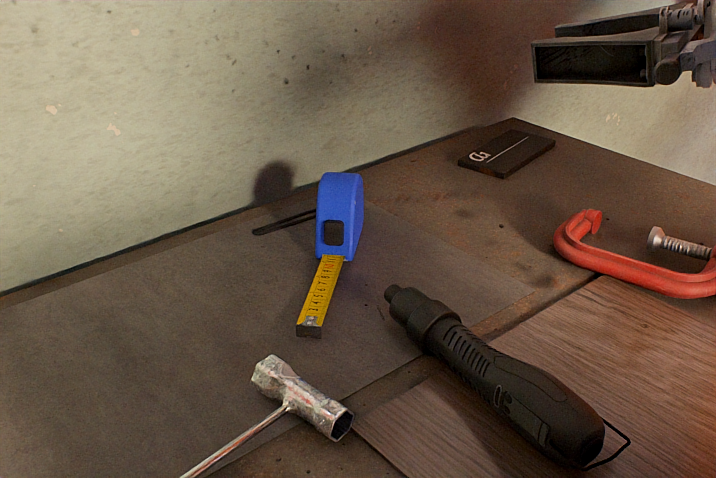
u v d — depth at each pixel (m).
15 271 0.617
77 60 0.582
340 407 0.446
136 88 0.623
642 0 1.067
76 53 0.579
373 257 0.641
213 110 0.679
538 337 0.535
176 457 0.441
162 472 0.431
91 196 0.635
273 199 0.767
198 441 0.452
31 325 0.560
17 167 0.585
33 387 0.498
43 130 0.586
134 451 0.446
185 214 0.704
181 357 0.524
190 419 0.469
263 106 0.713
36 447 0.450
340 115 0.781
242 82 0.688
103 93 0.606
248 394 0.489
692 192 0.746
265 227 0.688
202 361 0.520
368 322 0.558
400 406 0.474
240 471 0.432
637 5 1.064
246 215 0.715
